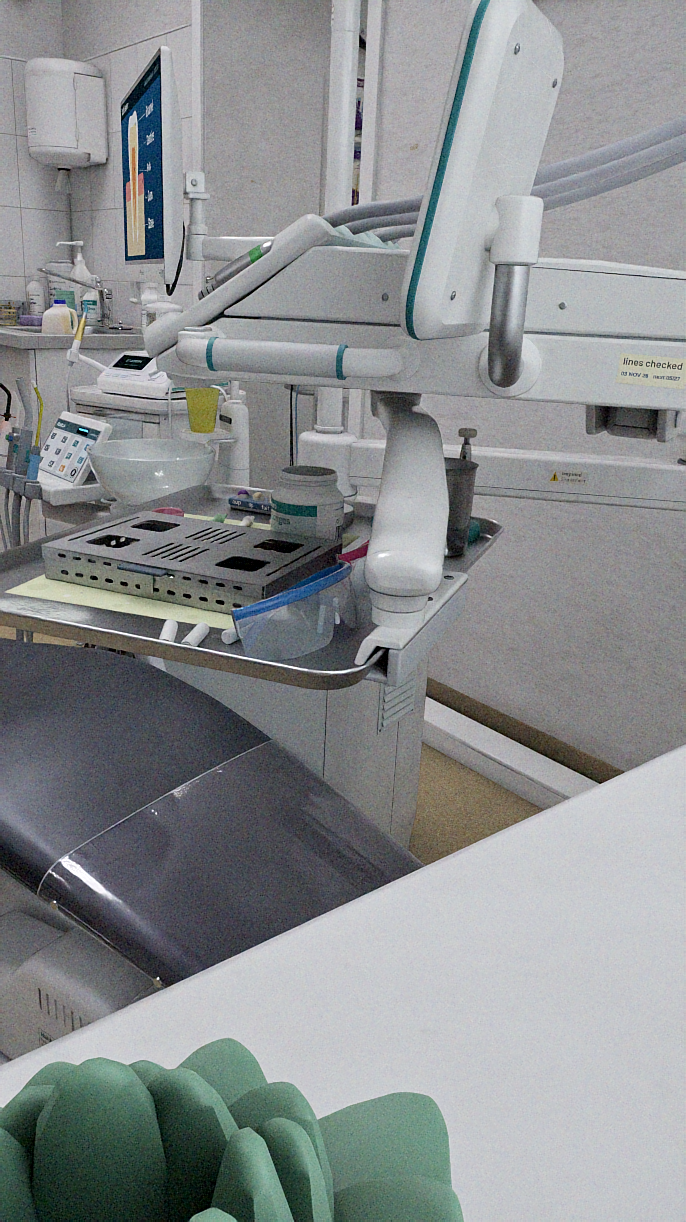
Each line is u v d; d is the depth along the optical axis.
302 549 0.780
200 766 1.373
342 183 1.426
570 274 0.634
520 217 0.537
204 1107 0.079
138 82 1.501
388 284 0.664
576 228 1.916
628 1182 0.182
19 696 1.496
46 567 0.763
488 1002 0.226
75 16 3.396
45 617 0.637
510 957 0.242
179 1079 0.080
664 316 0.629
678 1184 0.182
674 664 1.916
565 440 2.031
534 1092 0.201
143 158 1.505
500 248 0.546
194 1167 0.079
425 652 0.665
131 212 1.683
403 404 0.811
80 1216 0.076
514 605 2.231
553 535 2.102
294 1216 0.078
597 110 1.833
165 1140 0.080
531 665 2.222
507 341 0.565
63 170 3.388
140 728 1.419
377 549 0.602
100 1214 0.077
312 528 0.849
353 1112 0.107
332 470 0.876
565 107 1.887
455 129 0.483
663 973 0.238
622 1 1.753
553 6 1.868
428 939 0.247
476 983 0.232
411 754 1.768
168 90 1.313
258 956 0.238
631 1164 0.185
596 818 0.308
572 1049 0.213
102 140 3.335
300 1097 0.093
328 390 1.529
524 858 0.284
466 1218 0.173
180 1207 0.080
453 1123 0.193
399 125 2.249
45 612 0.689
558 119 1.905
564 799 2.054
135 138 1.574
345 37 1.361
